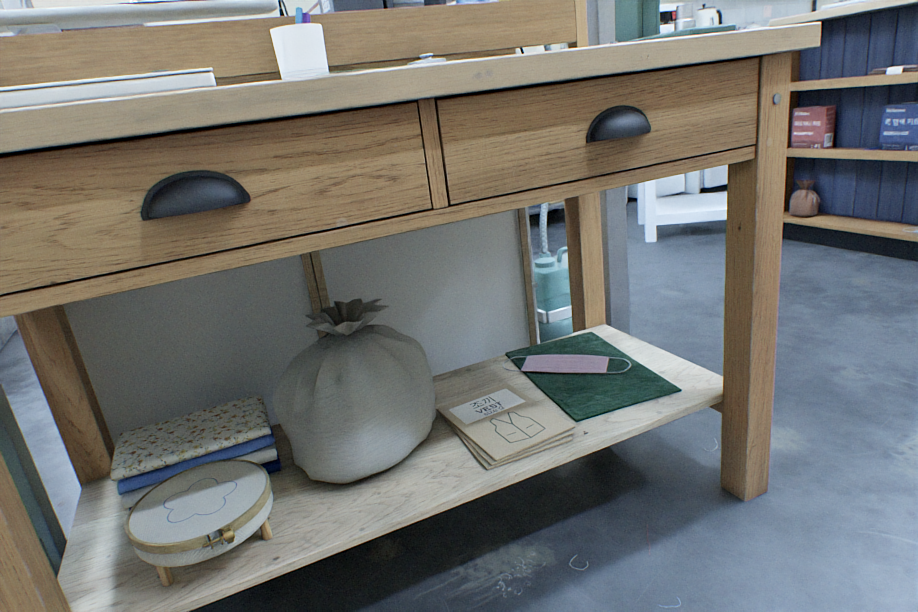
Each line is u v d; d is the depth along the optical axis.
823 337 1.718
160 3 1.087
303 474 1.023
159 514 0.829
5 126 0.511
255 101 0.585
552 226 3.500
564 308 1.843
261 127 0.620
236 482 0.880
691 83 0.828
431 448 1.050
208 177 0.604
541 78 0.702
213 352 1.240
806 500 1.102
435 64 0.648
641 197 3.233
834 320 1.816
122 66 0.992
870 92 2.329
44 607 0.650
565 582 0.991
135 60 0.997
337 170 0.662
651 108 0.811
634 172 0.829
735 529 1.056
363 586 1.038
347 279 1.317
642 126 0.783
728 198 0.979
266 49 1.073
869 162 2.397
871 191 2.418
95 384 1.164
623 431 1.026
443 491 0.931
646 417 1.059
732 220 0.983
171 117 0.559
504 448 0.995
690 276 2.362
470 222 1.403
